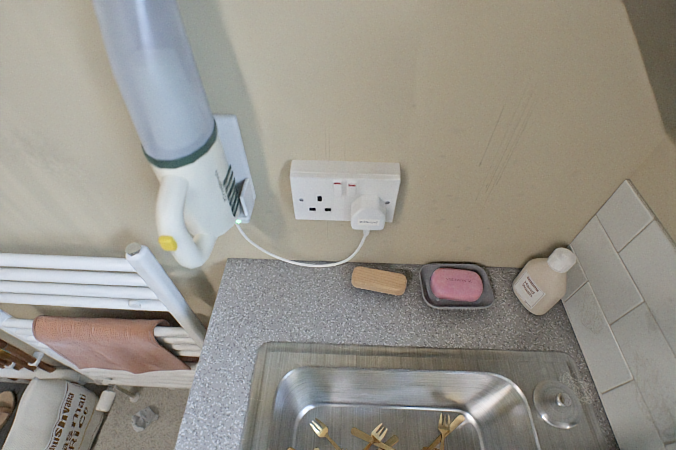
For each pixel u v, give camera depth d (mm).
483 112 407
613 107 393
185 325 718
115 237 632
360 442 615
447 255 634
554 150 444
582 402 499
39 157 487
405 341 561
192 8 332
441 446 601
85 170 504
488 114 408
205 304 830
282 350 548
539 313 581
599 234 520
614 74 364
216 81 390
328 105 408
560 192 501
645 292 434
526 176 480
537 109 400
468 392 589
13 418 1268
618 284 479
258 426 480
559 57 353
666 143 417
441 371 530
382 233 591
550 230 568
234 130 427
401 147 451
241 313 592
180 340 797
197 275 725
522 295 593
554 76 369
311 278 636
